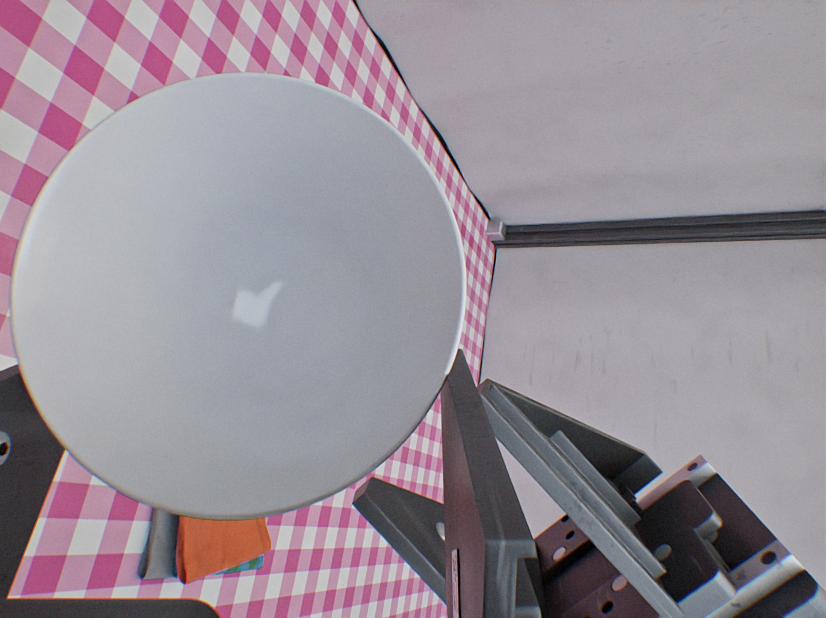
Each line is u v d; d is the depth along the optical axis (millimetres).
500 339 1015
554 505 888
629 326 932
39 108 322
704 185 846
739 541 166
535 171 871
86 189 112
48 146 327
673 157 786
